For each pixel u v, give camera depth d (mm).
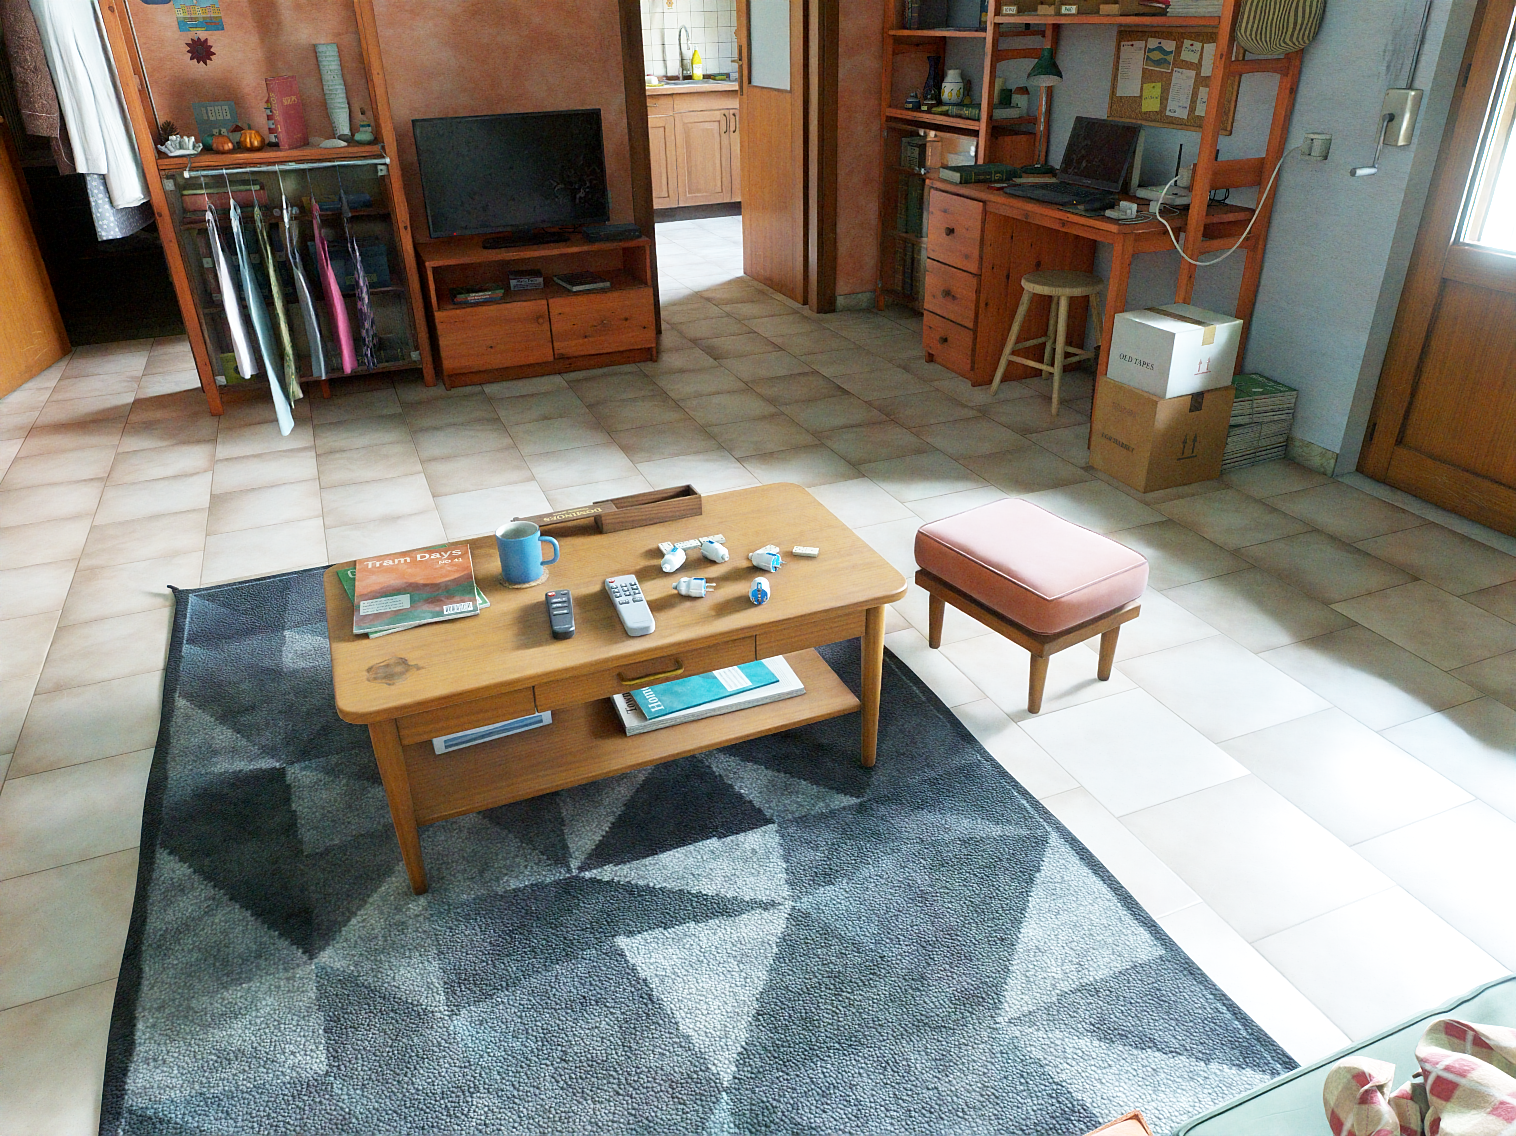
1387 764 2128
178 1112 1504
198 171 3535
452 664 1739
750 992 1665
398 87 4177
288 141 3840
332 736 2278
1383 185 3033
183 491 3484
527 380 4442
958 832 1974
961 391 4198
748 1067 1548
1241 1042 1567
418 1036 1608
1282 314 3441
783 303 5486
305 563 3008
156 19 3801
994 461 3558
